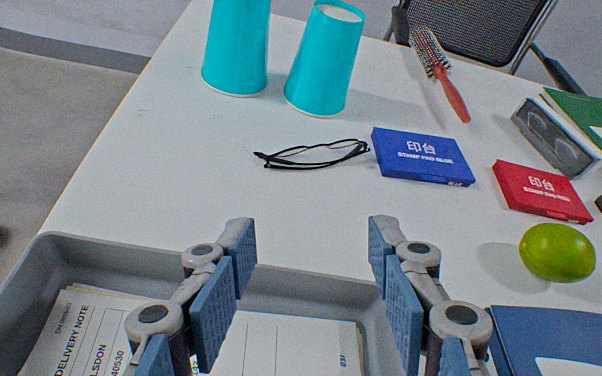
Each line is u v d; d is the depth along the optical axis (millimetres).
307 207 340
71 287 237
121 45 1577
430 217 367
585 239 311
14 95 1404
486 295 315
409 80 569
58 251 235
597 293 345
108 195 301
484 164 455
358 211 351
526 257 328
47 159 1228
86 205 289
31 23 1511
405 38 890
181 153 352
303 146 356
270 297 262
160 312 100
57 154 1252
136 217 292
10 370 200
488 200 407
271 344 241
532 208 398
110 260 240
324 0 408
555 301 327
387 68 581
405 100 522
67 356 207
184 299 110
